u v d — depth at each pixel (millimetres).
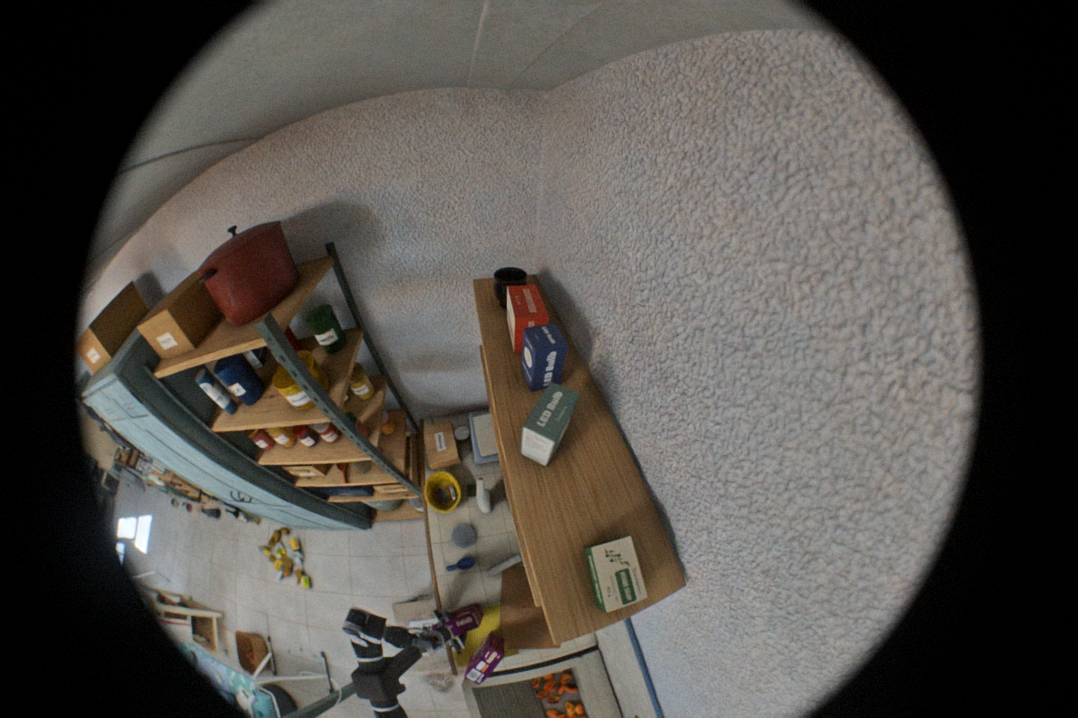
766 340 168
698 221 215
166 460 331
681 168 210
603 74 251
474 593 763
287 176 393
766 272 155
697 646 192
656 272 307
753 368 186
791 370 145
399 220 628
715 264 211
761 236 150
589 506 349
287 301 427
